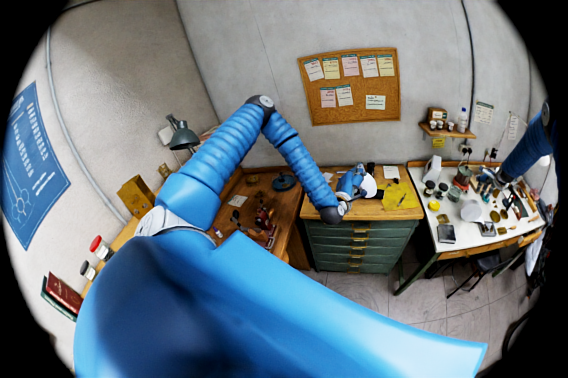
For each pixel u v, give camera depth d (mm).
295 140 495
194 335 67
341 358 65
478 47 265
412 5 355
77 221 338
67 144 288
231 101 1104
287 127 488
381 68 683
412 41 511
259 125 434
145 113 669
